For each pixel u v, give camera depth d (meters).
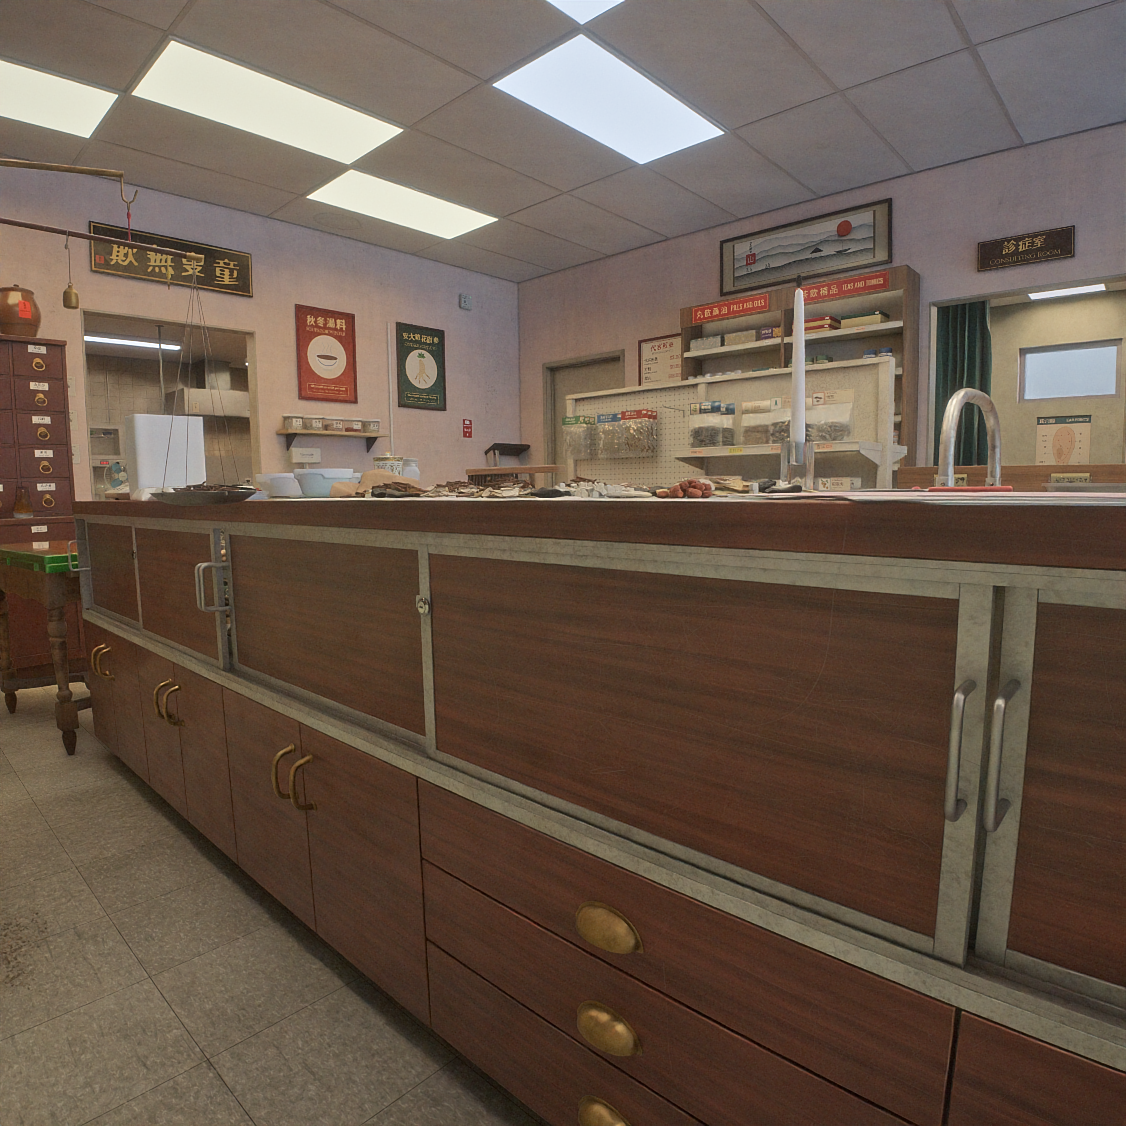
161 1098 1.057
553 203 4.687
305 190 4.363
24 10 2.499
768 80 3.208
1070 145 3.620
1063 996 0.527
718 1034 0.728
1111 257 3.559
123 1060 1.130
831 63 3.057
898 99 3.345
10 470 3.568
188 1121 1.017
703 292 5.255
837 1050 0.636
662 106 3.433
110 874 1.725
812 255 4.661
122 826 1.986
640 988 0.797
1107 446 5.767
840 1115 0.638
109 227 4.046
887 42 2.885
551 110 3.464
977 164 3.941
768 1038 0.686
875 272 4.143
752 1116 0.707
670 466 3.272
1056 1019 0.510
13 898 1.600
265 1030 1.216
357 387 5.407
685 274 5.344
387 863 1.152
